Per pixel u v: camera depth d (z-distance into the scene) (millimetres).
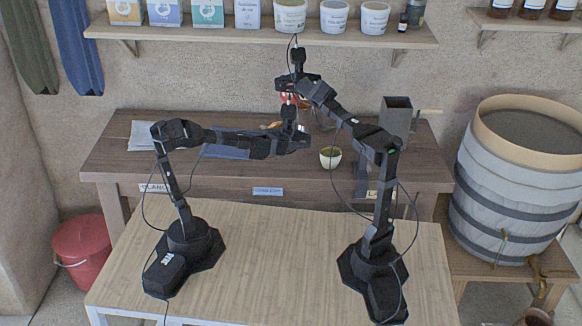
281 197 1766
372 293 1316
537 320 1874
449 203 2077
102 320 1386
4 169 1892
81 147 2171
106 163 1706
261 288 1379
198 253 1432
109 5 1620
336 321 1298
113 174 1664
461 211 1866
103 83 1894
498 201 1707
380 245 1372
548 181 1592
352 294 1373
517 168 1609
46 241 2262
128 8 1626
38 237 2186
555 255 1930
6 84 1891
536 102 1886
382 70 1919
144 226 1567
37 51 1803
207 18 1644
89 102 2034
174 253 1406
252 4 1620
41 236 2211
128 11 1632
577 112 1790
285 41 1614
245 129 1896
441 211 2123
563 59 1885
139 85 1986
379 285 1335
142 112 1997
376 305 1284
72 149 2174
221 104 2030
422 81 1956
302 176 1682
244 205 1666
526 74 1927
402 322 1292
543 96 1993
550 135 1765
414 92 1984
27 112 2048
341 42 1614
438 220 2075
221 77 1961
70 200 2351
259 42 1616
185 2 1766
